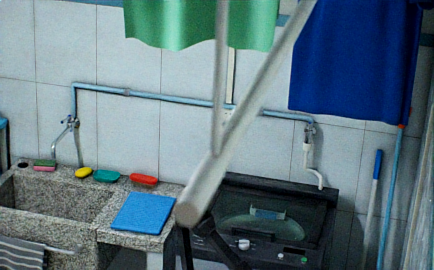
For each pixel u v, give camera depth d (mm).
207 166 816
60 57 3800
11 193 3936
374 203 3702
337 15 2906
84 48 3752
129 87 3774
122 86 3780
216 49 792
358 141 3605
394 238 3746
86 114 3884
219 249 2657
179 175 3890
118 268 4192
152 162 3898
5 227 3630
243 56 3581
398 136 3517
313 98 3041
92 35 3717
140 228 3511
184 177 3888
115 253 3814
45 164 3952
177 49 2007
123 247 4132
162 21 2071
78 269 3619
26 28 3784
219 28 782
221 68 798
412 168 3592
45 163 3962
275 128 3677
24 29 3789
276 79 3586
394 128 3540
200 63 3643
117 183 3885
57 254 3615
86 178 3913
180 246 2729
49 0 3700
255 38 2002
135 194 3768
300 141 3672
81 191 3860
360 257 3828
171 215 3651
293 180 3756
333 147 3645
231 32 2025
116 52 3721
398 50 2887
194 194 766
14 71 3889
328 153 3662
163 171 3903
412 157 3572
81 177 3895
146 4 2048
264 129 3692
